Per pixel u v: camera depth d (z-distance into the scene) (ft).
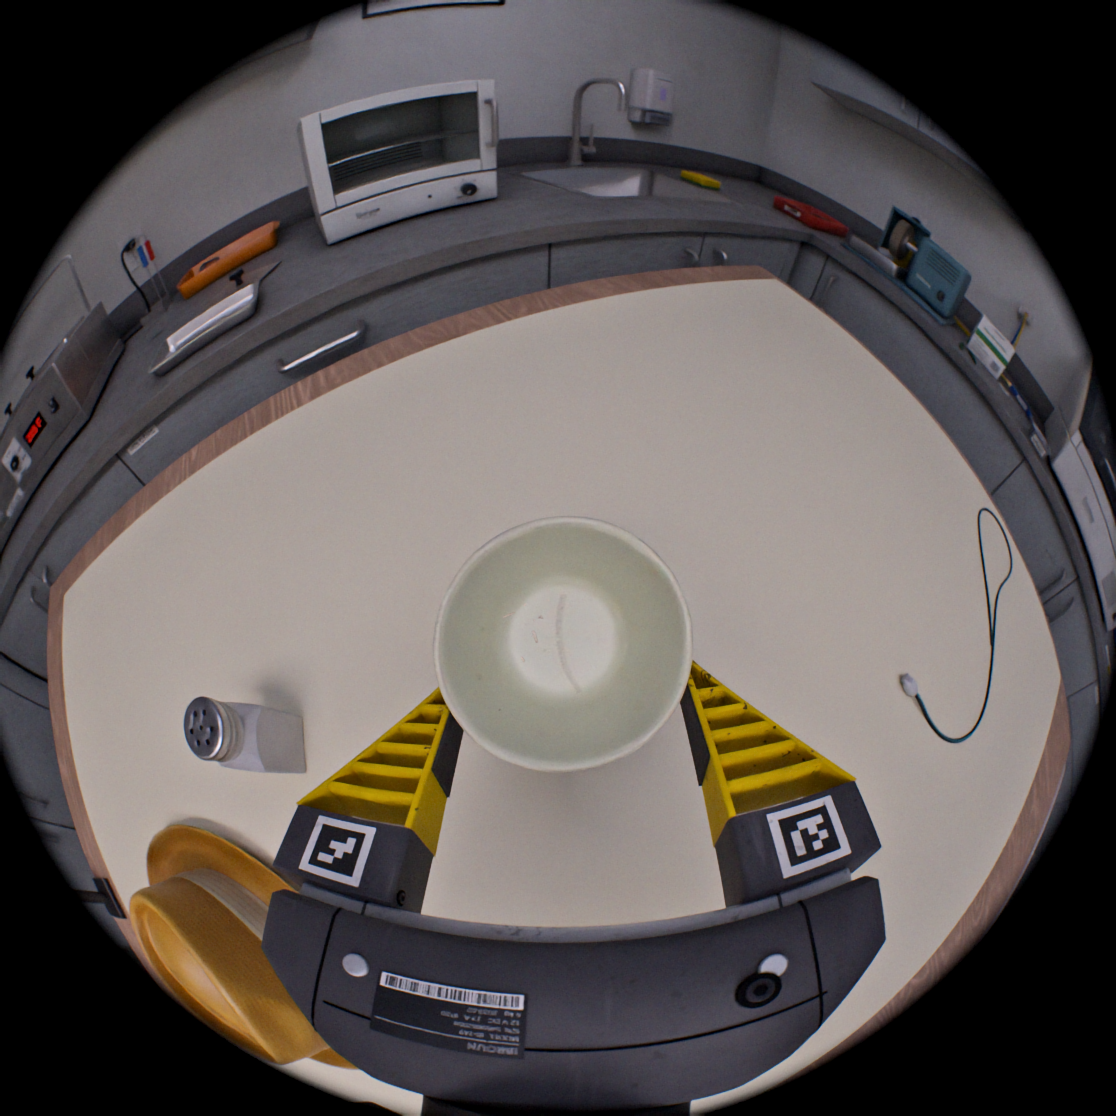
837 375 1.520
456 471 1.181
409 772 0.323
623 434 1.255
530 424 1.267
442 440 1.236
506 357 1.428
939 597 1.005
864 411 1.414
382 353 1.477
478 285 1.780
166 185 0.894
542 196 1.898
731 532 1.103
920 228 1.580
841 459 1.261
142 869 0.492
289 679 0.893
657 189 2.830
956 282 1.425
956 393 1.829
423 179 1.515
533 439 1.238
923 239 1.465
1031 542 1.461
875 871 0.615
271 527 1.094
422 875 0.259
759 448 1.255
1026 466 1.350
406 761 0.360
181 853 0.582
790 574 1.046
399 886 0.220
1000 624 0.936
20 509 0.805
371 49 0.838
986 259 1.270
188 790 0.703
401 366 1.415
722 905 0.651
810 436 1.302
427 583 1.024
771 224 2.070
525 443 1.231
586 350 1.455
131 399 1.125
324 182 1.227
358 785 0.335
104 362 1.204
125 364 1.352
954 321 1.929
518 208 1.746
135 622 0.918
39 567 0.944
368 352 1.486
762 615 0.992
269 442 1.256
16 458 0.618
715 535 1.098
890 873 0.595
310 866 0.218
